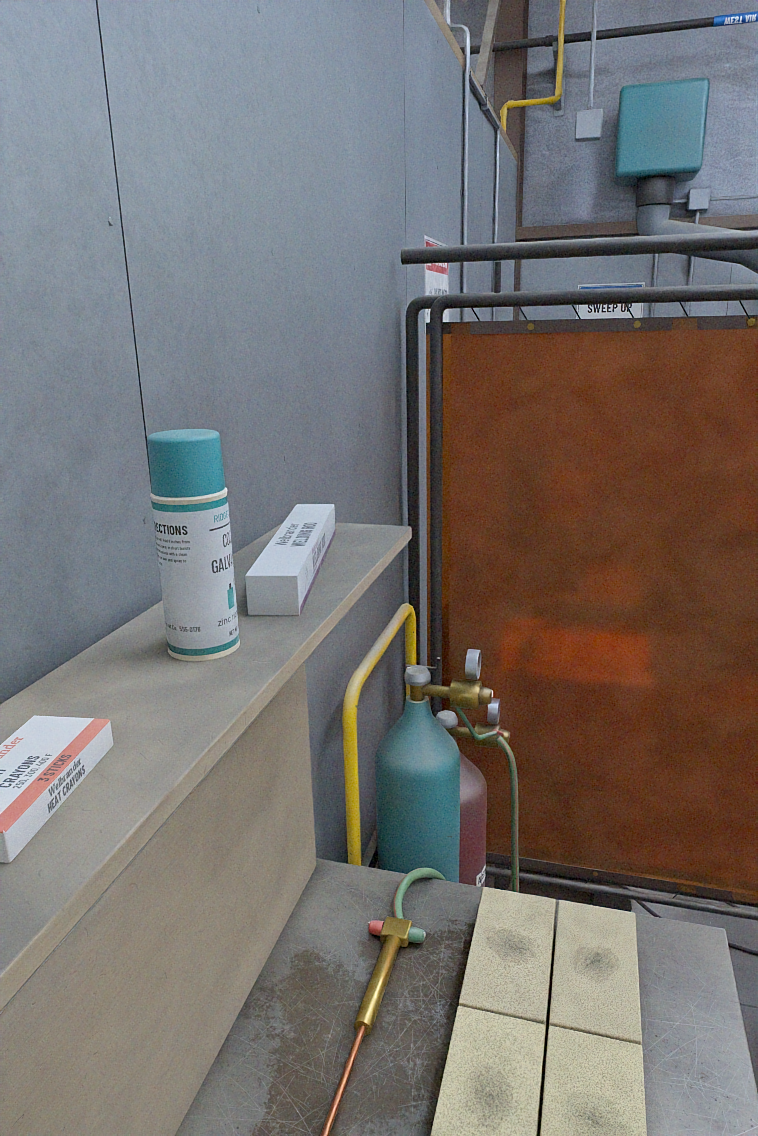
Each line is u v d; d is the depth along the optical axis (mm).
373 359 1667
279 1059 1019
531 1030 980
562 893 2531
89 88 718
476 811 1807
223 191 978
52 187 679
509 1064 936
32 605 687
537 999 1024
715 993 1103
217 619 693
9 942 383
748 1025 2047
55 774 487
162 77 832
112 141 758
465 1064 937
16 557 664
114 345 779
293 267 1211
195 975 952
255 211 1070
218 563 682
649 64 3860
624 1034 971
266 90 1080
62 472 715
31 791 470
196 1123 940
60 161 687
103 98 739
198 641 692
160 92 830
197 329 937
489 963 1083
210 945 987
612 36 3603
